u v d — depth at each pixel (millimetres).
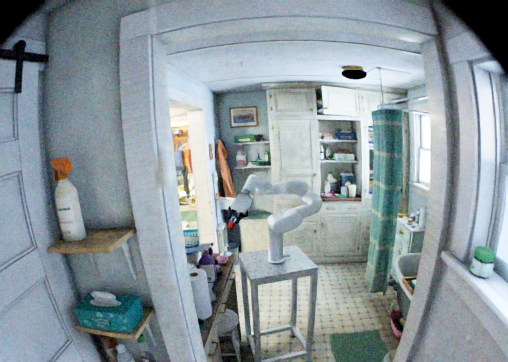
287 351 2218
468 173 550
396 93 2799
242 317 2746
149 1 576
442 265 749
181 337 951
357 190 3573
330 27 621
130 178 766
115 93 697
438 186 716
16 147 600
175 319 924
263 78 2728
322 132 3583
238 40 1469
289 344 2301
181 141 6289
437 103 624
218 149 3458
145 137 719
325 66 2143
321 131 3580
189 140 3159
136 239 856
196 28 620
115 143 753
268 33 1356
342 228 3530
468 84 447
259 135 3603
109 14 594
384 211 2045
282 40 1479
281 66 2204
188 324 956
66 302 852
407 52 1369
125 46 622
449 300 687
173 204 864
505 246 491
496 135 455
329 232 3571
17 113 573
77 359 857
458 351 585
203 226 3319
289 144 3249
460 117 534
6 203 592
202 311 1353
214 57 1816
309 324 1900
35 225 716
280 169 3370
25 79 564
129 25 594
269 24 626
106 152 766
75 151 775
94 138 753
